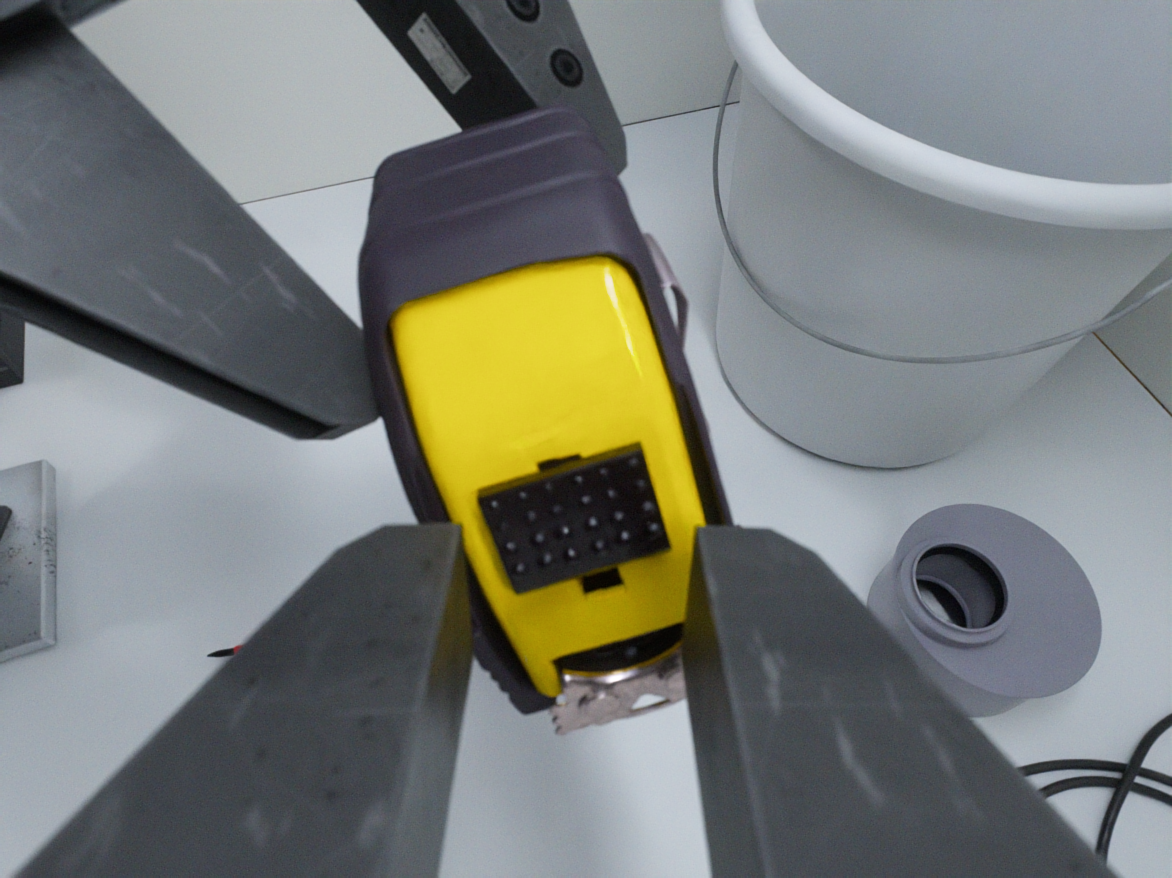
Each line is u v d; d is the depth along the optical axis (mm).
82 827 65
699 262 670
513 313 108
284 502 527
